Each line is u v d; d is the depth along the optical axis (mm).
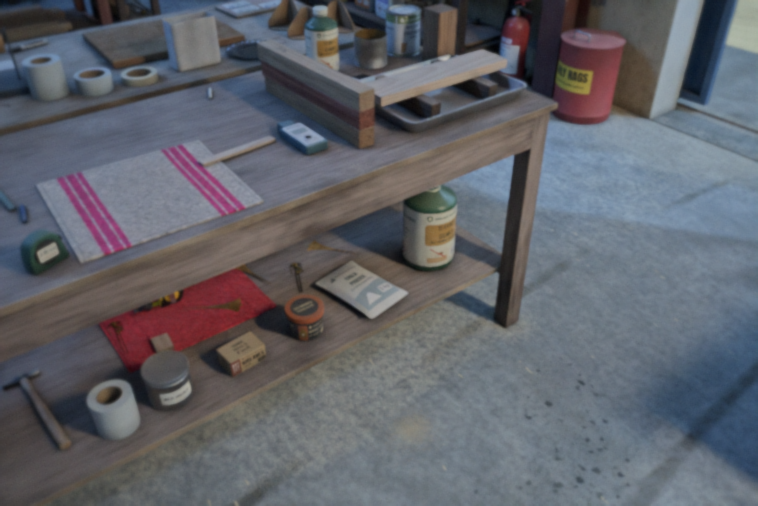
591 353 2151
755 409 1961
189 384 1687
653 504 1710
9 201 1407
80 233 1314
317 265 2169
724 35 3381
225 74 2098
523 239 2059
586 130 3468
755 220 2776
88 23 4302
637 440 1873
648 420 1930
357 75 1948
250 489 1750
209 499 1726
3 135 1676
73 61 2183
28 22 4074
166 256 1307
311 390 2027
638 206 2868
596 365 2108
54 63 1890
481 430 1903
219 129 1699
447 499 1724
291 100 1800
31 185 1474
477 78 1841
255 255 1442
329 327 1928
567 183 3028
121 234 1311
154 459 1827
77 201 1411
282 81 1799
